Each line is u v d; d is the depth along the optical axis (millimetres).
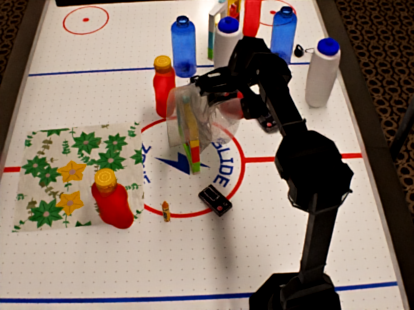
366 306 1023
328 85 1303
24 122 1366
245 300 1040
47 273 1081
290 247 1117
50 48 1567
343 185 695
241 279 1071
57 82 1465
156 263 1097
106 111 1387
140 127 1347
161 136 1327
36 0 1694
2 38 2801
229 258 1103
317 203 705
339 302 1022
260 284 1063
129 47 1559
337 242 1123
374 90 2490
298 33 1596
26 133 1339
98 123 1359
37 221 1165
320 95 1335
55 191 1219
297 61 1510
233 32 1286
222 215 1173
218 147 1301
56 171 1257
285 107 819
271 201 1196
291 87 1438
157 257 1106
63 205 1193
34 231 1148
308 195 719
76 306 1033
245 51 912
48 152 1297
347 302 1031
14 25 2877
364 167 1255
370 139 1275
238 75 952
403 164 2192
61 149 1302
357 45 2715
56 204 1195
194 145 1149
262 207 1185
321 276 857
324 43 1233
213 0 1715
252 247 1119
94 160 1278
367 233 1135
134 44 1568
